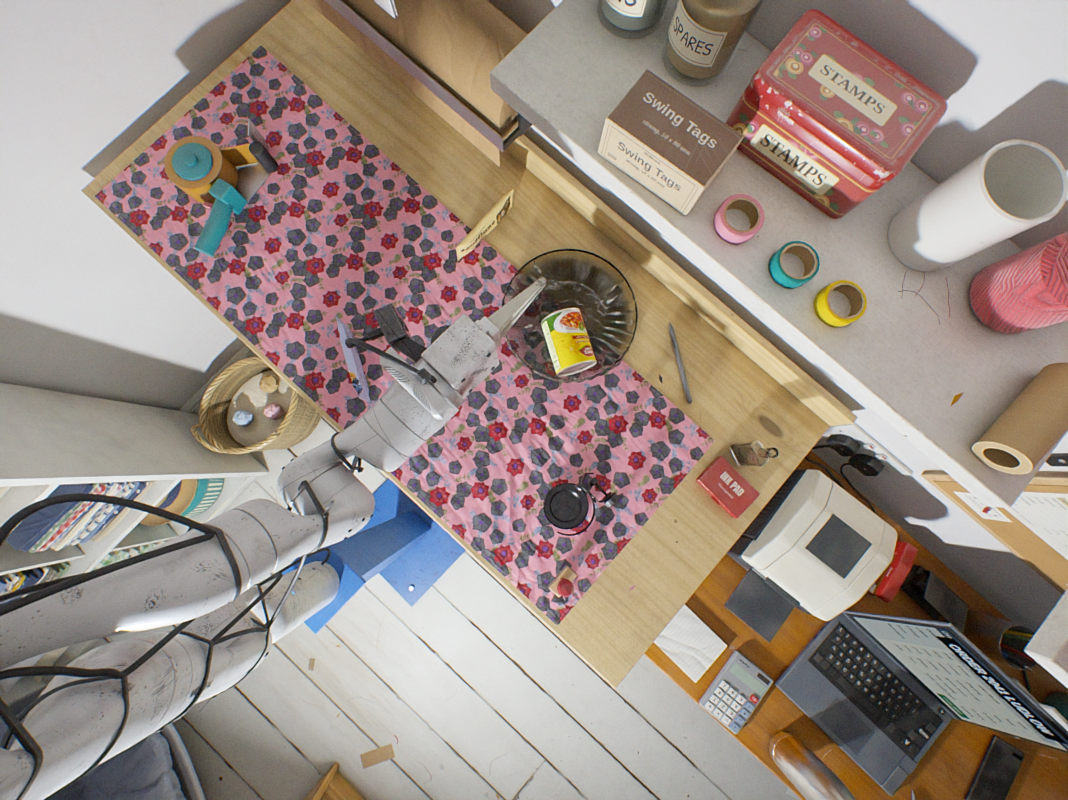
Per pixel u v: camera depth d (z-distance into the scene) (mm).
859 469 911
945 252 398
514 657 1646
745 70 454
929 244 401
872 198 441
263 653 601
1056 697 939
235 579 363
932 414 417
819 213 438
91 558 1238
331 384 841
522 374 851
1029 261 377
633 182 438
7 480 838
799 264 431
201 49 905
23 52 723
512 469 830
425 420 474
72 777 314
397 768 1597
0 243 872
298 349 848
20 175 825
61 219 922
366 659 1636
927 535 987
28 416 1008
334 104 908
